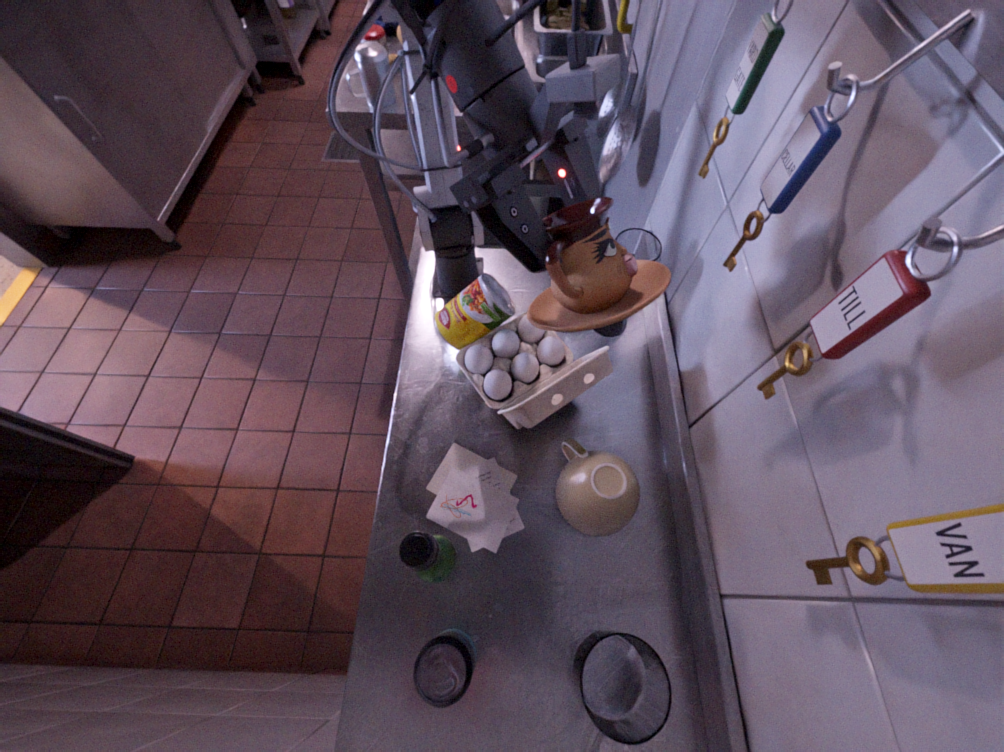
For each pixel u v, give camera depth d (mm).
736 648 433
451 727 453
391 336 1711
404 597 510
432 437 606
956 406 230
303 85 2536
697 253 556
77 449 1250
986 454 215
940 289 241
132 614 1242
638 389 648
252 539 1344
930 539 177
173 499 1397
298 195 2087
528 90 296
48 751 559
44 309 1743
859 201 299
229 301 1777
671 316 636
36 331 1693
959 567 165
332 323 1735
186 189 2093
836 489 310
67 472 1432
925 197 252
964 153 231
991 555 155
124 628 1225
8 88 1271
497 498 565
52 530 1345
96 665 1120
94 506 1383
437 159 570
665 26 705
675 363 601
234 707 788
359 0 3059
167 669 1102
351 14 2954
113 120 1539
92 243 1916
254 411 1548
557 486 559
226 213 2020
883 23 285
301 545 1337
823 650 318
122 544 1330
